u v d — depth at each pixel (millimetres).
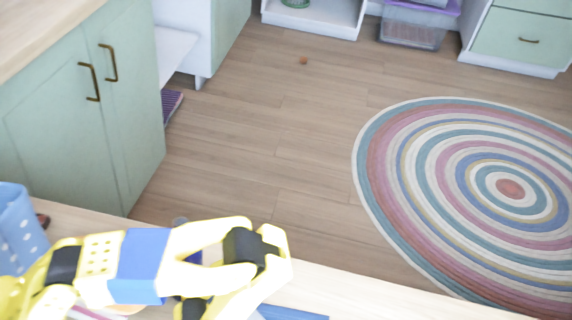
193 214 1629
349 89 2375
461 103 2388
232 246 347
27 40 793
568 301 1537
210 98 2172
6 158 816
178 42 1907
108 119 1169
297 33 2781
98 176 1184
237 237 349
